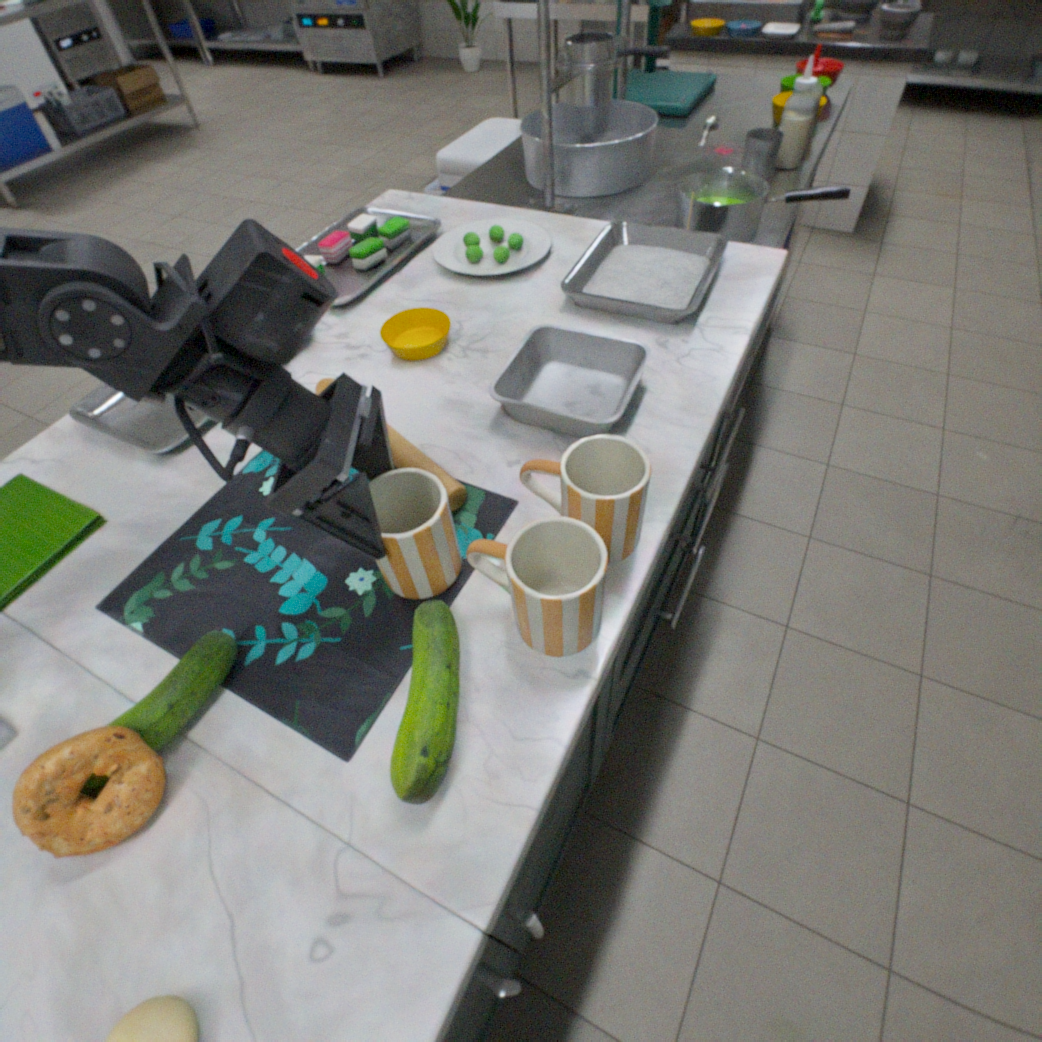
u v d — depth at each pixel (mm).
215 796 453
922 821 1124
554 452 672
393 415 735
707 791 1190
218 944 390
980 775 1168
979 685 1285
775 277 881
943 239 2542
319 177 3533
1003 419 1809
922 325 2150
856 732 1242
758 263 910
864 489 1670
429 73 4891
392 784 419
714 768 1218
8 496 673
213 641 501
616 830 1157
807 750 1226
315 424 416
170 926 398
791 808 1158
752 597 1473
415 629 503
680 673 1358
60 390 2282
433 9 4956
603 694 783
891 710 1266
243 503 654
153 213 3371
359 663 518
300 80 5063
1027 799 1132
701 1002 976
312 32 4832
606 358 739
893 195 2847
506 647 519
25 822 391
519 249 988
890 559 1513
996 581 1448
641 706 1315
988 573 1464
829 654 1360
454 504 612
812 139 1375
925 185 2895
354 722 483
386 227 1006
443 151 1771
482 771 452
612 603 540
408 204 1148
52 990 377
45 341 305
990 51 3586
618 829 1158
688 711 1300
